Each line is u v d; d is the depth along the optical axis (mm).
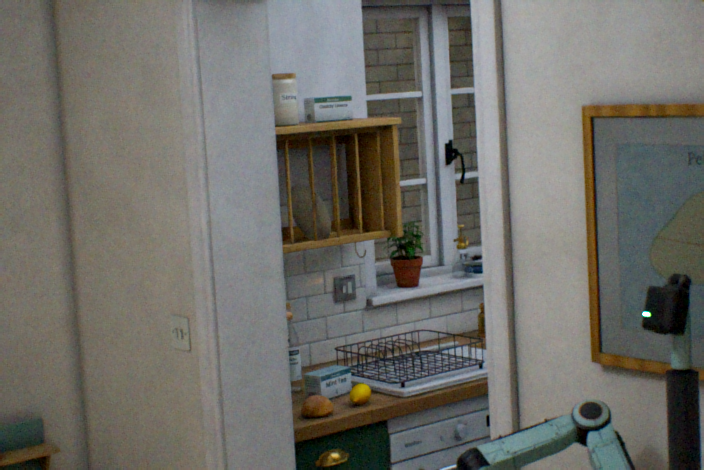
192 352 3684
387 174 4586
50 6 4066
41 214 4081
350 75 4757
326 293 4735
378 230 4652
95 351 4097
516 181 2704
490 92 2701
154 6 3641
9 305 4033
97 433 4143
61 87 4080
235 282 3598
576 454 2662
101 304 4038
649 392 2507
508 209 2725
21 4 4010
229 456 3614
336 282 4744
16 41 4006
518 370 2757
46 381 4117
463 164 5273
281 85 4340
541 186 2655
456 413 4327
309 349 4703
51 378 4127
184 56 3520
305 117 4530
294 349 4325
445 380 4295
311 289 4693
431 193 5266
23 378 4072
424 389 4238
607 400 2586
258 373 3657
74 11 3971
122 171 3862
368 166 4656
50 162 4090
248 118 3598
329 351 4753
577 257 2605
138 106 3758
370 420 4076
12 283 4036
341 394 4264
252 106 3603
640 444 2537
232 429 3615
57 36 4064
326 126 4362
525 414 2755
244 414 3636
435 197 5279
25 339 4069
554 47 2591
